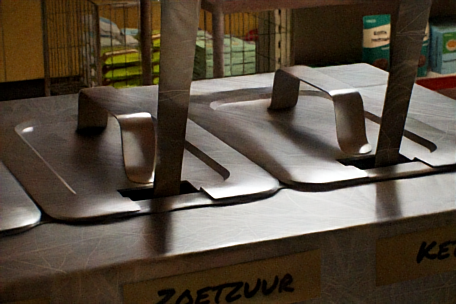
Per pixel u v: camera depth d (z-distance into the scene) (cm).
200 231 49.7
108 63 326.6
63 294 45.9
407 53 54.5
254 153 58.9
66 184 55.0
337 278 50.6
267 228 50.0
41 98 71.1
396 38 53.7
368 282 51.2
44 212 52.1
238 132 62.4
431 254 52.0
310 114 66.5
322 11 364.2
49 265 46.4
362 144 60.2
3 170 56.6
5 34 497.3
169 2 48.3
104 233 49.6
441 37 348.4
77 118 62.7
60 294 45.8
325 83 61.9
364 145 60.1
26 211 51.2
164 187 53.2
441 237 52.0
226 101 69.2
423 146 60.6
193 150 59.9
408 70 55.0
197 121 64.8
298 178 55.1
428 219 51.6
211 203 52.7
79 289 46.1
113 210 51.2
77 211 51.1
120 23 515.3
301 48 364.8
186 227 50.2
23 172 56.3
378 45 340.4
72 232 49.8
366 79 74.9
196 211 52.1
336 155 59.1
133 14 516.5
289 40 339.3
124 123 55.9
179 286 47.6
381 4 371.5
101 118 63.1
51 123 65.4
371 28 339.7
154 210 51.8
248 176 55.4
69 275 45.8
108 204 51.9
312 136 62.3
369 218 51.0
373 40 339.8
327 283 50.4
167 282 47.4
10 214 50.8
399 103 55.8
